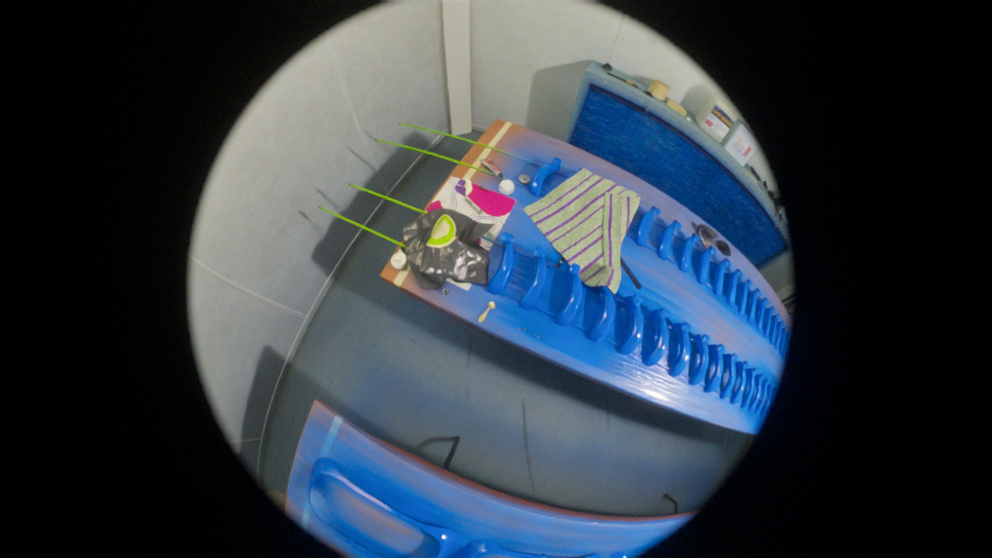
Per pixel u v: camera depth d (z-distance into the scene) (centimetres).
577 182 72.2
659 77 84.1
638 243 70.5
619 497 104.5
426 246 60.1
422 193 164.5
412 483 47.0
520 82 134.1
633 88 87.1
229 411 67.9
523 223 71.1
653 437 117.6
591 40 84.8
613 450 115.7
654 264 69.5
